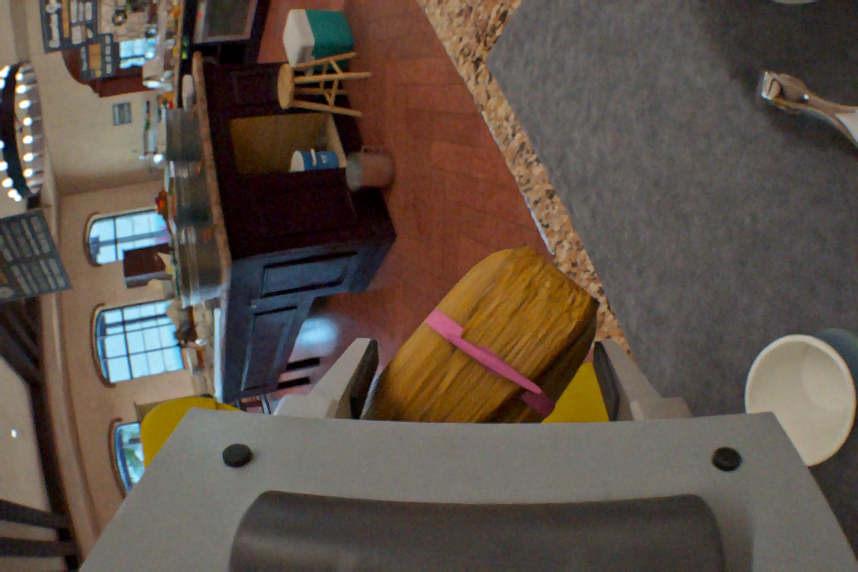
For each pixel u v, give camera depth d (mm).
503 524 68
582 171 377
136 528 79
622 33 313
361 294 3410
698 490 84
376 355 171
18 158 3183
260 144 3112
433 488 91
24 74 3531
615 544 62
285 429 108
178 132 2613
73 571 5667
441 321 157
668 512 66
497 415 150
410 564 63
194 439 104
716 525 62
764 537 70
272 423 110
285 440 105
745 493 81
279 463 98
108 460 8287
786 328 250
